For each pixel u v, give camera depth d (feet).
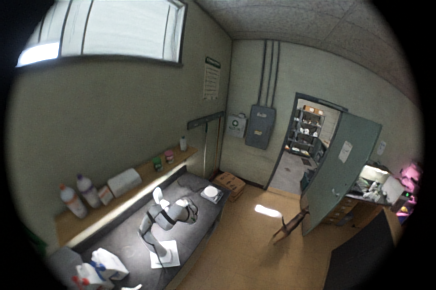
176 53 2.772
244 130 6.743
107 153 1.856
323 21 1.525
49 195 0.616
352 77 2.834
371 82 2.133
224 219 5.543
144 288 0.894
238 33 4.425
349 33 1.205
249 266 3.119
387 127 1.998
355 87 2.912
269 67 5.074
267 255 3.505
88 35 0.789
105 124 1.705
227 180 7.215
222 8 2.536
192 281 2.464
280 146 6.286
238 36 4.769
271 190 7.631
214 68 4.674
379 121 2.368
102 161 1.764
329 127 10.627
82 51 0.847
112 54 1.270
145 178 2.340
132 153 2.465
